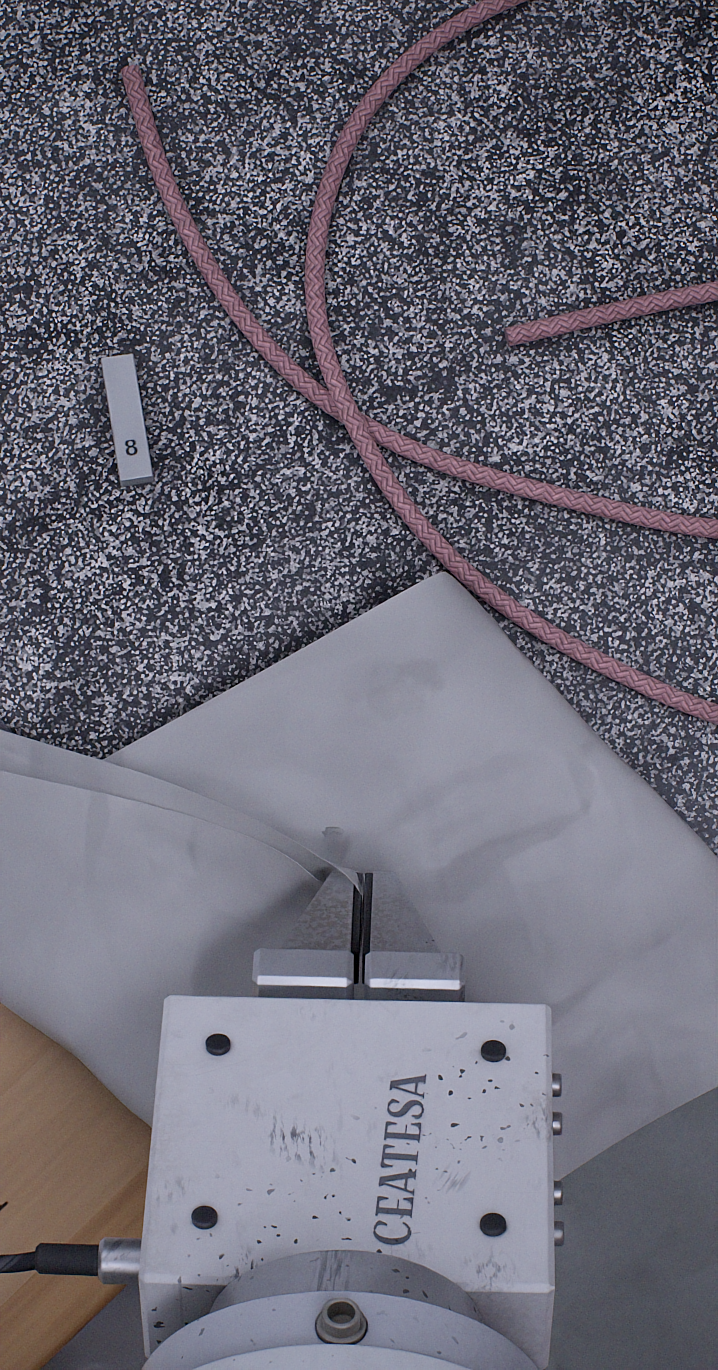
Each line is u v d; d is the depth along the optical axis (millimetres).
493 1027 775
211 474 876
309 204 888
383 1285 703
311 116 892
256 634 871
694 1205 1823
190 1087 761
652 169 894
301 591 873
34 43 891
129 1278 740
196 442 877
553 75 897
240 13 895
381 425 876
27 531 872
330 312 884
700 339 888
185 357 880
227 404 879
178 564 872
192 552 873
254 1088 761
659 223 892
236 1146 748
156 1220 732
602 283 889
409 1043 771
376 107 888
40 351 879
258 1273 712
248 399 880
